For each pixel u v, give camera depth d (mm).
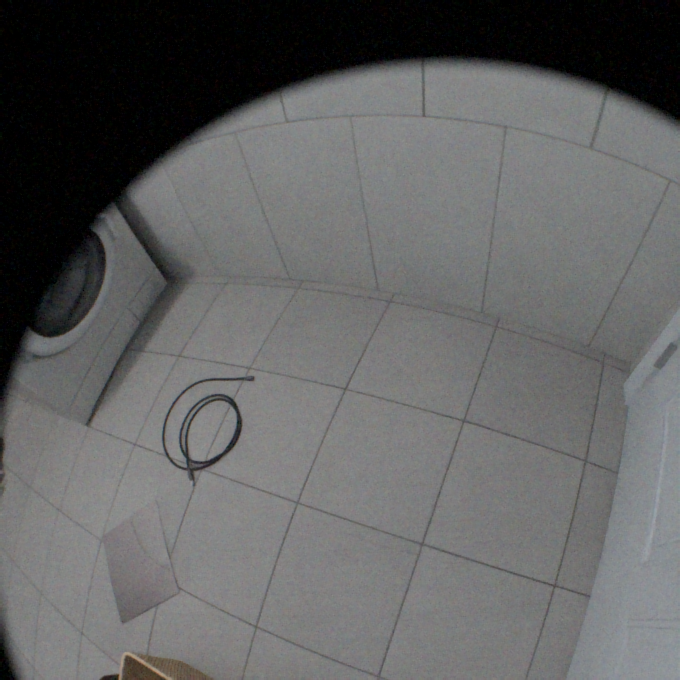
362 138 542
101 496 936
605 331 949
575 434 983
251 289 1081
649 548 674
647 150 408
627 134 392
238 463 958
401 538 926
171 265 1040
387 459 963
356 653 872
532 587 907
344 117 484
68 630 845
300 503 941
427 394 998
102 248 672
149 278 982
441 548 923
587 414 995
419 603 897
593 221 631
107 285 774
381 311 1053
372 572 909
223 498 939
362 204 744
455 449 970
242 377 998
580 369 1023
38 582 870
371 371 1011
